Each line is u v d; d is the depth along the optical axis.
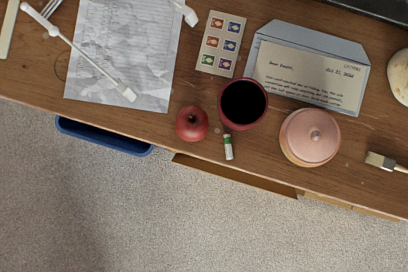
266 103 0.933
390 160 1.029
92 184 1.832
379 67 1.047
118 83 0.999
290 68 1.038
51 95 1.045
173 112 1.044
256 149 1.041
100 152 1.836
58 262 1.823
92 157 1.835
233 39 1.047
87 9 1.049
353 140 1.042
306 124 0.943
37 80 1.047
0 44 1.044
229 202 1.830
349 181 1.039
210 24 1.047
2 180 1.833
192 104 1.045
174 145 1.042
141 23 1.048
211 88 1.046
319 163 0.952
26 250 1.824
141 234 1.826
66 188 1.832
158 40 1.047
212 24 1.047
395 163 1.030
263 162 1.041
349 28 1.050
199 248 1.824
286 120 0.984
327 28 1.050
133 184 1.832
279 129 1.043
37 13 1.039
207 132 1.043
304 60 1.038
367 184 1.039
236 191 1.831
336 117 1.044
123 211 1.829
